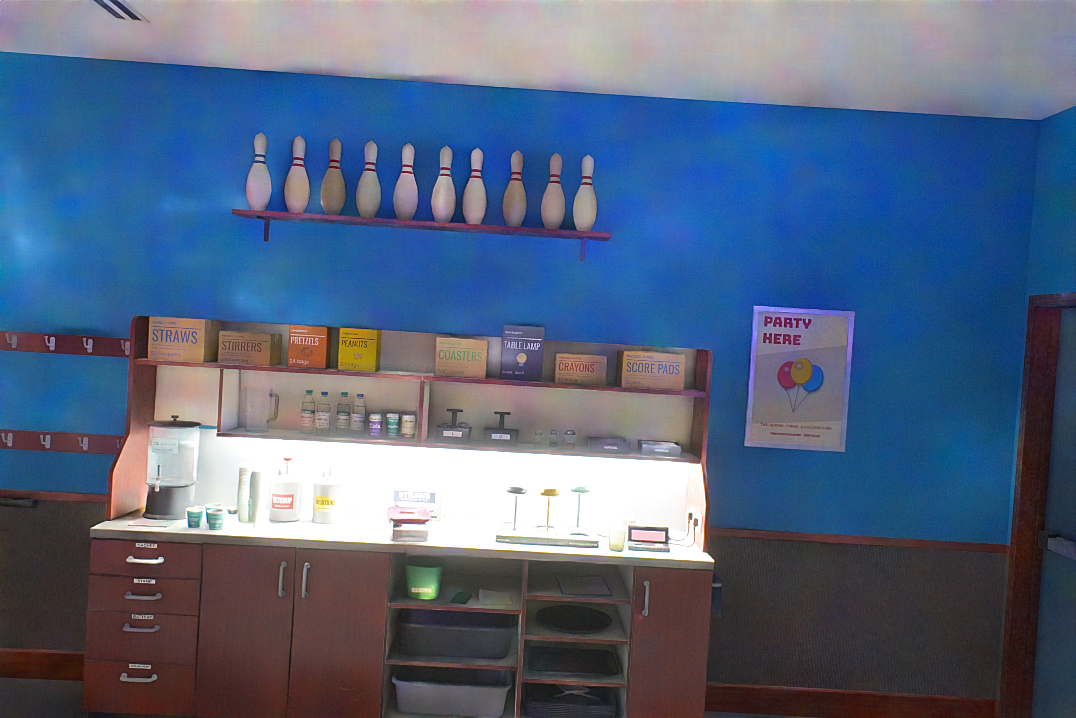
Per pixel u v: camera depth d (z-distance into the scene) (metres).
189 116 4.245
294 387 4.281
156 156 4.248
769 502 4.358
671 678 3.808
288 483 4.037
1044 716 4.204
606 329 4.315
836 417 4.343
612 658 4.057
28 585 4.302
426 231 4.283
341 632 3.775
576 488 4.065
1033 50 3.371
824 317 4.326
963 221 4.331
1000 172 4.327
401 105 4.262
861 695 4.390
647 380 4.088
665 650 3.804
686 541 4.136
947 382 4.355
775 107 4.296
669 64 3.772
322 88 4.252
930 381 4.353
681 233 4.307
